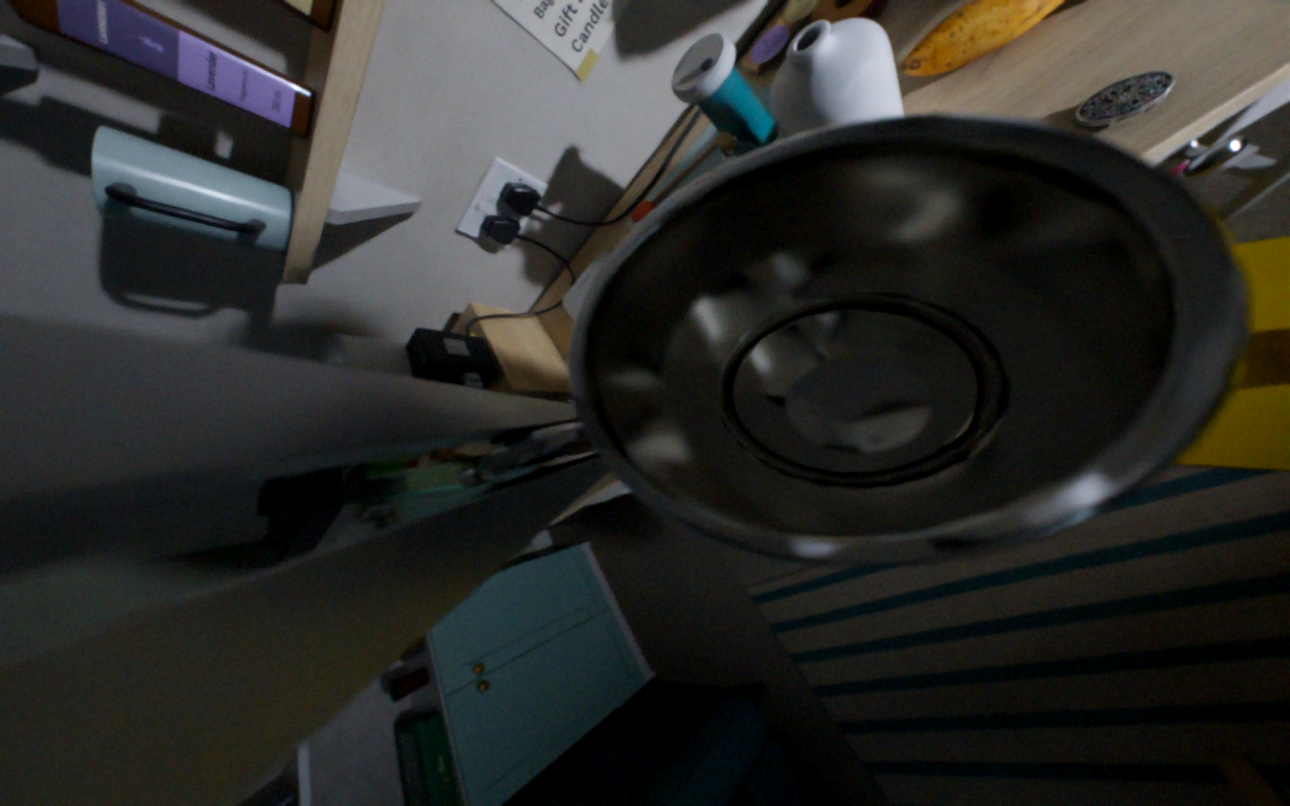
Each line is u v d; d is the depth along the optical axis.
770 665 1.194
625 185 0.625
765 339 0.160
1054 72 0.301
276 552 0.813
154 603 1.091
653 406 0.100
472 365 0.536
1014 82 0.316
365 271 0.585
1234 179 0.696
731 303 0.121
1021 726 0.828
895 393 0.134
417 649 1.161
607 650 1.435
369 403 0.057
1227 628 0.671
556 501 0.079
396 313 0.679
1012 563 0.853
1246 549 0.664
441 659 1.130
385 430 0.057
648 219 0.073
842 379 0.143
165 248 0.460
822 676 1.092
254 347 0.630
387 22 0.366
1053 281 0.061
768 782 0.942
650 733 1.092
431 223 0.558
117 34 0.244
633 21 0.438
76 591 1.031
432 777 0.980
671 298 0.097
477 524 0.061
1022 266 0.066
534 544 1.904
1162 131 0.264
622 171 0.600
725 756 0.909
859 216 0.077
